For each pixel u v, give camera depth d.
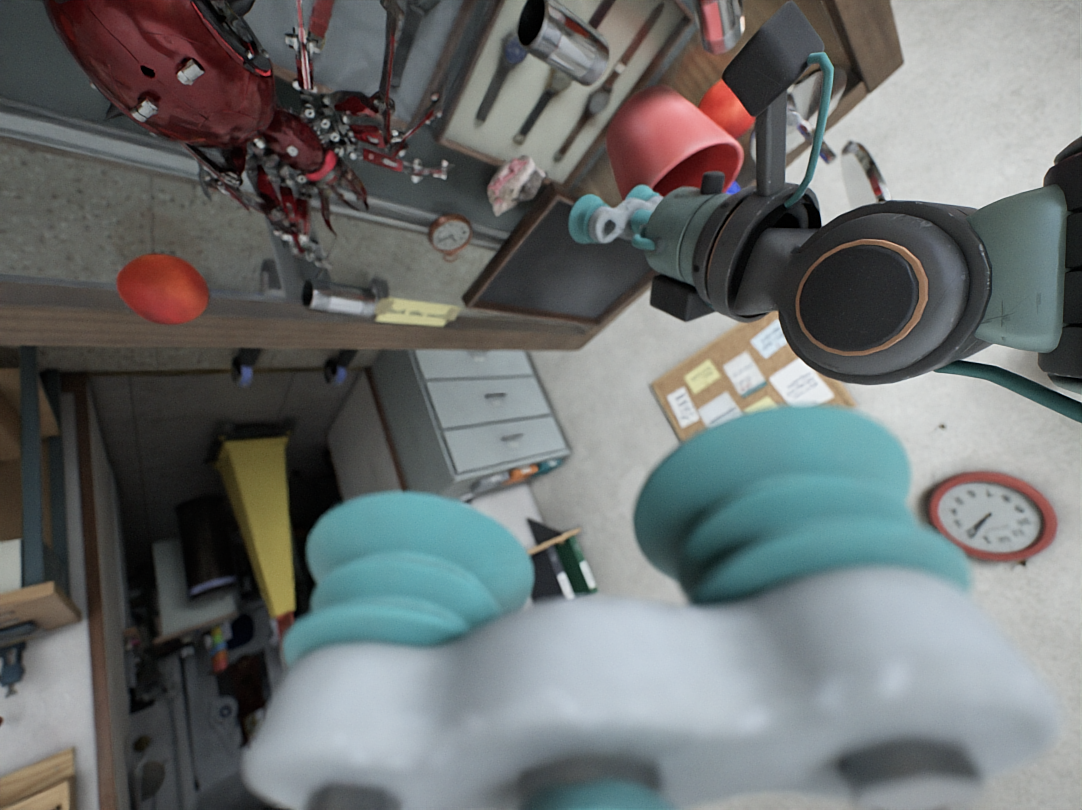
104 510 1.703
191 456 2.446
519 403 2.268
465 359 2.189
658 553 0.055
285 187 0.295
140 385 1.771
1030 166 1.091
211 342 0.453
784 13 0.158
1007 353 1.146
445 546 0.053
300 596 4.320
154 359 1.673
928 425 1.272
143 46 0.173
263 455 2.338
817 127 0.168
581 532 2.331
